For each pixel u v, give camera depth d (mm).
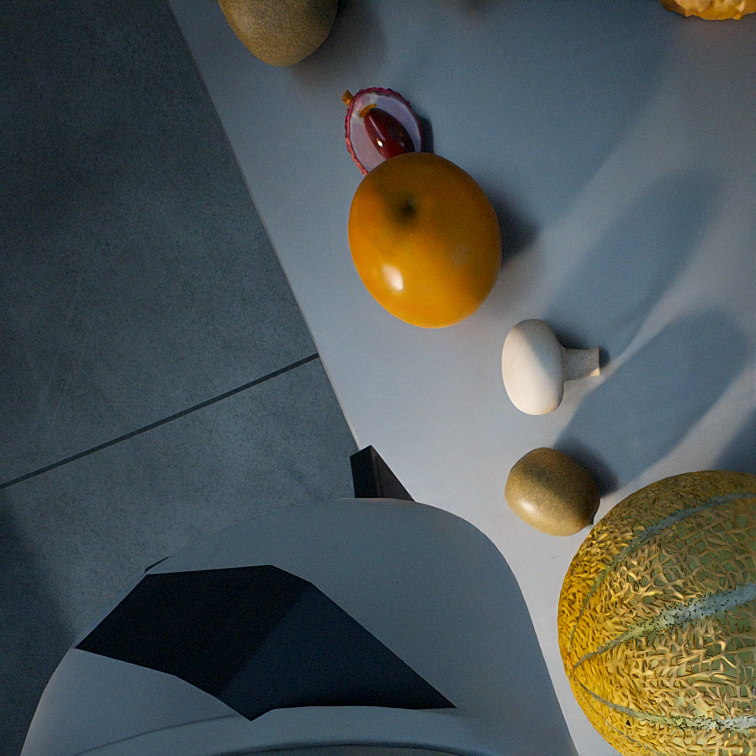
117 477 1504
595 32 385
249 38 384
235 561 104
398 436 455
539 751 82
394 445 456
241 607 72
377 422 455
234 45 424
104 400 1469
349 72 414
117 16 1298
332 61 414
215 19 423
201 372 1414
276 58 394
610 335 415
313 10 381
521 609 111
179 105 1309
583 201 402
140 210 1366
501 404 436
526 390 392
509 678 93
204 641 71
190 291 1381
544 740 86
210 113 1301
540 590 458
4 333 1479
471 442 446
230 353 1393
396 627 93
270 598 72
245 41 387
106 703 95
